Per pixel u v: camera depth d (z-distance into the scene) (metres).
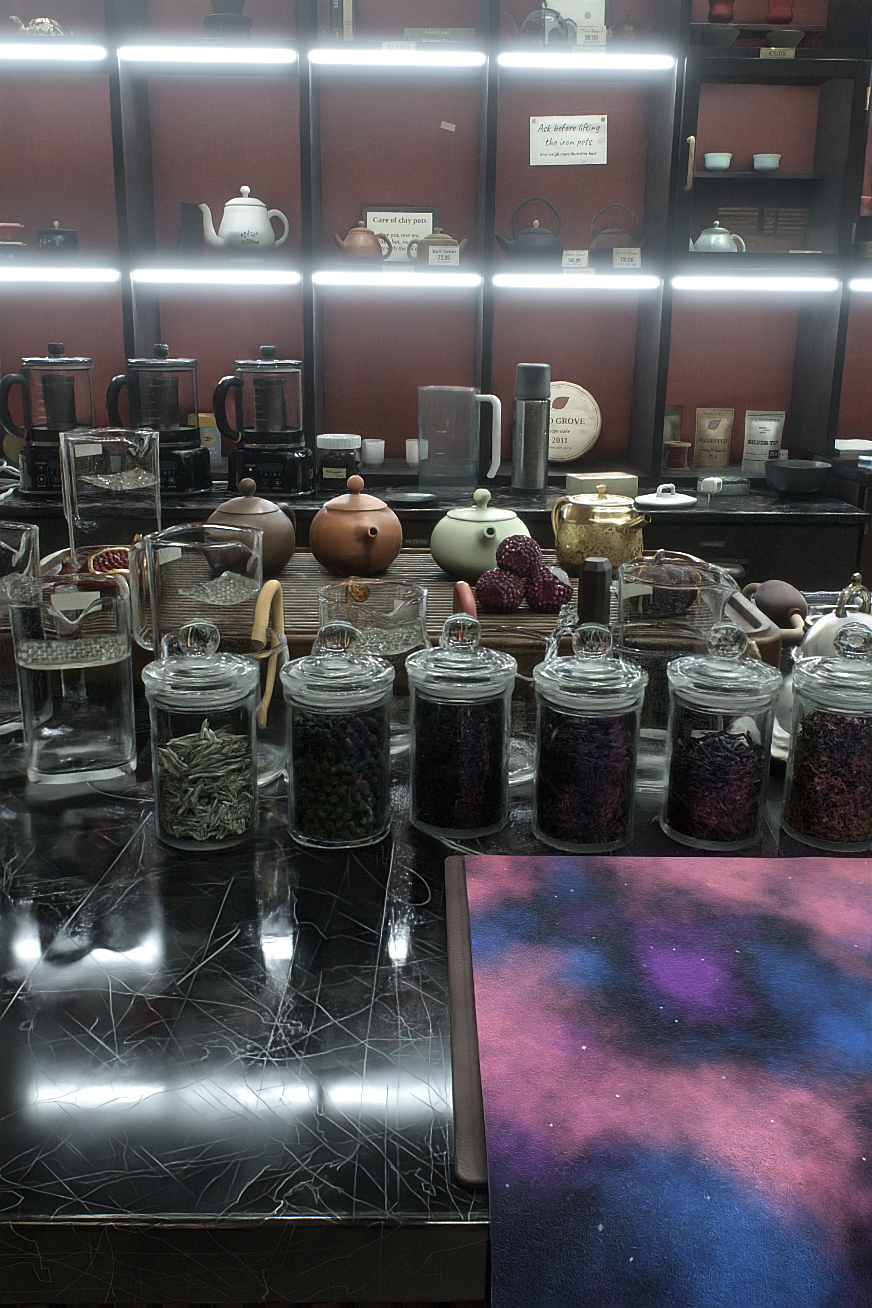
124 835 0.741
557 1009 0.552
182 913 0.648
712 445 2.696
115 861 0.707
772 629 1.023
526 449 2.412
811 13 2.568
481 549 1.149
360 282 2.709
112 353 2.744
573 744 0.714
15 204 2.649
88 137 2.613
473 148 2.633
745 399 2.799
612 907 0.646
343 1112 0.491
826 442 2.558
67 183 2.639
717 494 2.473
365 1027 0.548
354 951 0.612
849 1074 0.506
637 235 2.691
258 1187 0.449
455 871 0.692
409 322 2.736
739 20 2.569
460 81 2.594
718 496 2.469
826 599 1.360
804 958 0.597
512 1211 0.435
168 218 2.663
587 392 2.678
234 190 2.649
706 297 2.732
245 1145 0.471
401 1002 0.568
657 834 0.752
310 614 1.058
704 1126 0.471
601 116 2.618
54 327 2.725
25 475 2.342
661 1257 0.429
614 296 2.727
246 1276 0.439
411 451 2.661
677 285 2.723
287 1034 0.542
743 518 2.289
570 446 2.677
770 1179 0.447
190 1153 0.466
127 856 0.713
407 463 2.736
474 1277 0.441
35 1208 0.437
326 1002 0.567
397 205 2.664
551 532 2.306
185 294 2.710
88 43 2.315
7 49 2.320
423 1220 0.435
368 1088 0.506
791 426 2.793
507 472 2.611
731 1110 0.481
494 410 2.343
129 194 2.422
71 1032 0.542
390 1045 0.535
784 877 0.682
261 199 2.655
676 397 2.795
